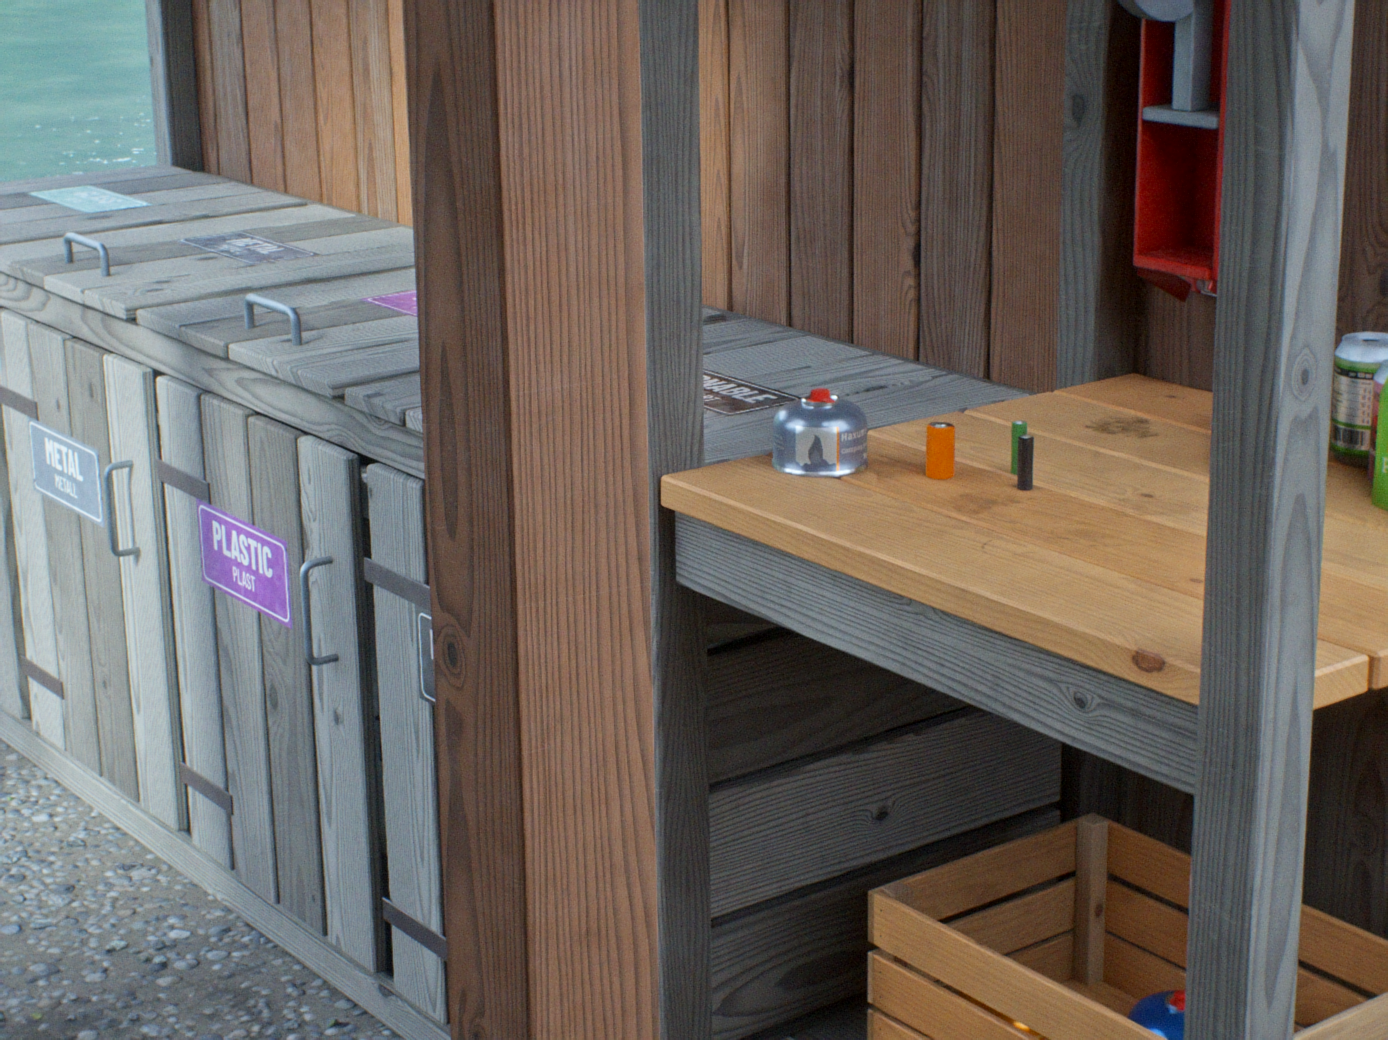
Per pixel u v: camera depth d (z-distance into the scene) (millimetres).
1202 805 1877
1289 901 1885
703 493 2321
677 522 2393
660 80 2276
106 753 3649
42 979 3283
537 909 1403
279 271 3463
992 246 2872
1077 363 2712
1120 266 2680
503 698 1375
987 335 2911
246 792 3283
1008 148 2822
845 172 3055
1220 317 1775
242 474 3118
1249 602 1803
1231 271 1759
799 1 3064
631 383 1360
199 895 3517
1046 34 2743
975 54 2837
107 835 3716
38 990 3254
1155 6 2424
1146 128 2542
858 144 3026
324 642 3023
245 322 3123
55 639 3737
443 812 1454
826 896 2656
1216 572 1823
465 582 1385
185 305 3260
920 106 2932
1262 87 1707
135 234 3744
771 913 2614
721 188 3258
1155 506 2252
